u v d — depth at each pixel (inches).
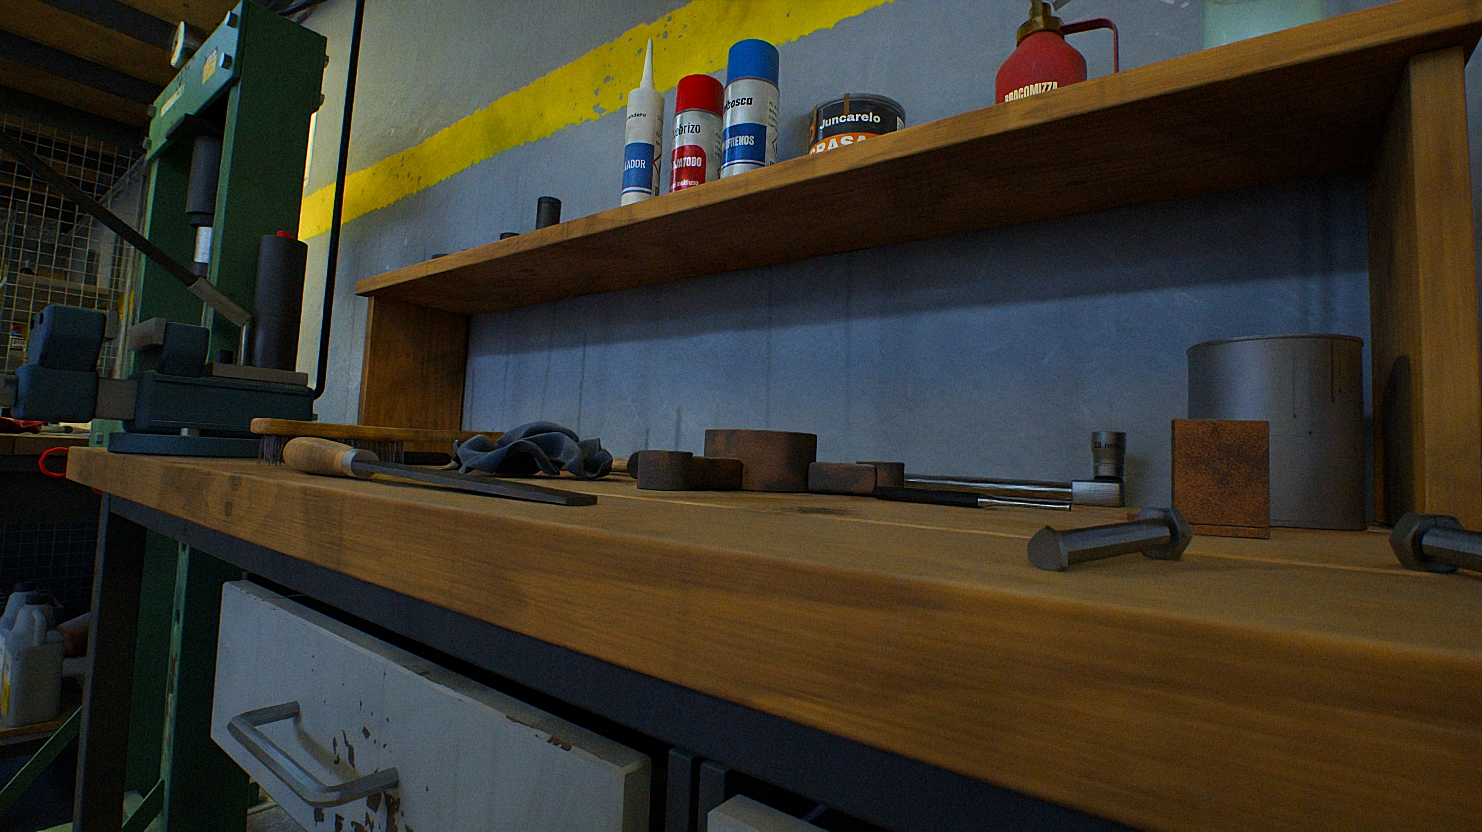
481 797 11.50
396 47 63.76
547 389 44.71
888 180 23.44
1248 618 5.00
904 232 28.57
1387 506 17.92
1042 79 21.58
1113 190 23.24
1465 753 4.07
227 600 19.99
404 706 13.27
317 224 71.65
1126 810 5.15
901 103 30.74
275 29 47.71
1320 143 19.15
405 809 12.95
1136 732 5.16
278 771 13.11
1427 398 14.28
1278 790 4.61
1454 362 14.06
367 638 15.36
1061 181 22.77
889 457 29.61
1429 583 7.22
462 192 53.67
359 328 62.96
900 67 30.92
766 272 34.57
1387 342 17.81
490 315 49.62
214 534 23.38
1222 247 22.83
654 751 19.21
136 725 58.16
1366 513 19.99
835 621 6.81
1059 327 25.82
